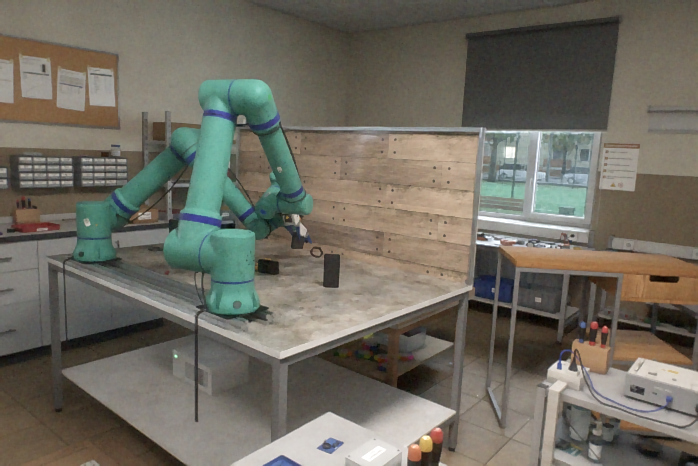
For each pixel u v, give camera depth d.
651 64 4.557
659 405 2.033
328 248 3.273
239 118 5.437
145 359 3.199
